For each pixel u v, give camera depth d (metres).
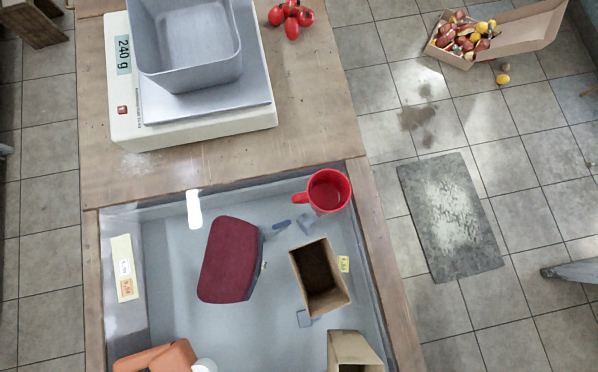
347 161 0.555
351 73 1.650
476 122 1.589
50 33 1.596
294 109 0.579
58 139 1.530
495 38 1.576
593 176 1.524
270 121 0.528
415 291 1.375
